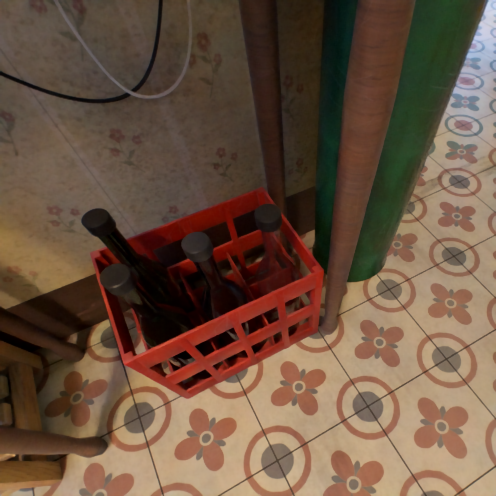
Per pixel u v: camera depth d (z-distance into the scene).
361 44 0.190
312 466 0.507
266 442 0.524
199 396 0.562
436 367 0.581
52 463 0.497
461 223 0.746
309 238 0.730
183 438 0.529
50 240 0.446
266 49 0.324
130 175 0.428
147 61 0.339
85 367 0.590
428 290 0.660
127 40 0.318
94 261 0.428
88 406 0.556
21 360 0.544
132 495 0.491
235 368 0.548
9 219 0.397
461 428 0.531
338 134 0.390
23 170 0.363
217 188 0.515
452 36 0.288
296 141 0.517
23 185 0.375
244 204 0.500
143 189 0.453
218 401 0.557
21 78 0.302
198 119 0.413
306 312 0.503
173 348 0.385
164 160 0.434
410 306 0.642
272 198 0.511
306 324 0.619
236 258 0.685
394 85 0.210
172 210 0.506
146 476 0.503
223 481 0.498
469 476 0.497
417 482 0.494
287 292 0.416
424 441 0.522
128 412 0.550
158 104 0.377
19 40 0.283
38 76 0.307
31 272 0.471
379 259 0.617
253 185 0.546
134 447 0.523
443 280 0.671
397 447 0.518
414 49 0.290
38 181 0.379
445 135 0.903
